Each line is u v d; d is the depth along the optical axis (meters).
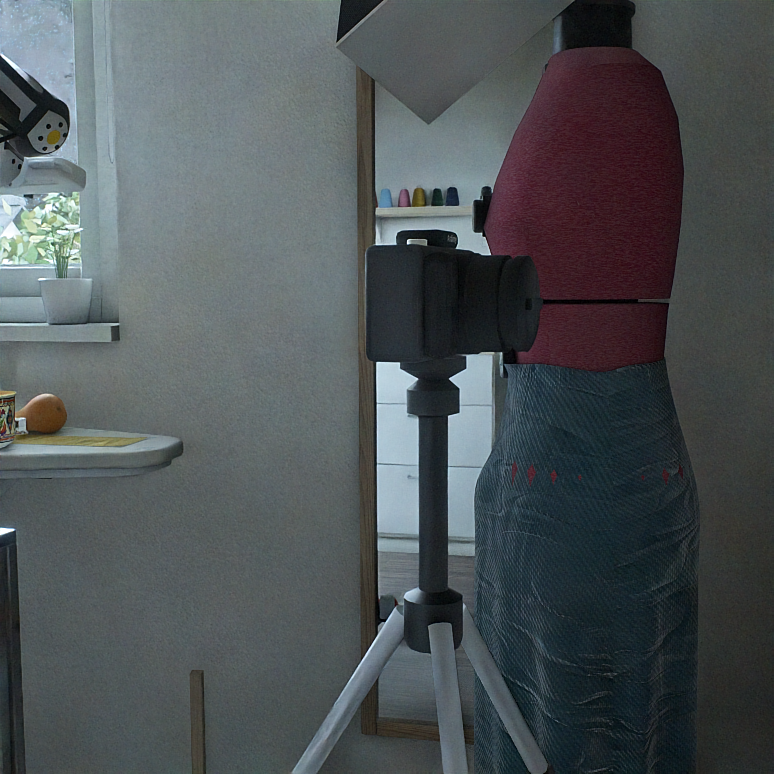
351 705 0.638
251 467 1.852
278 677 1.878
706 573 1.690
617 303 1.245
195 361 1.857
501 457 1.268
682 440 1.226
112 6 1.828
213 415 1.859
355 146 1.754
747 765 1.704
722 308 1.645
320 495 1.827
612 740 1.186
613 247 1.148
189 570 1.898
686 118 1.630
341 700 0.640
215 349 1.846
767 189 1.613
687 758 1.200
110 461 1.550
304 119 1.769
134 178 1.850
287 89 1.771
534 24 0.954
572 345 1.187
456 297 0.555
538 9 0.920
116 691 1.956
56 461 1.544
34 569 1.971
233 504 1.866
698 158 1.632
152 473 1.897
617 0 1.219
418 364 0.587
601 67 1.104
